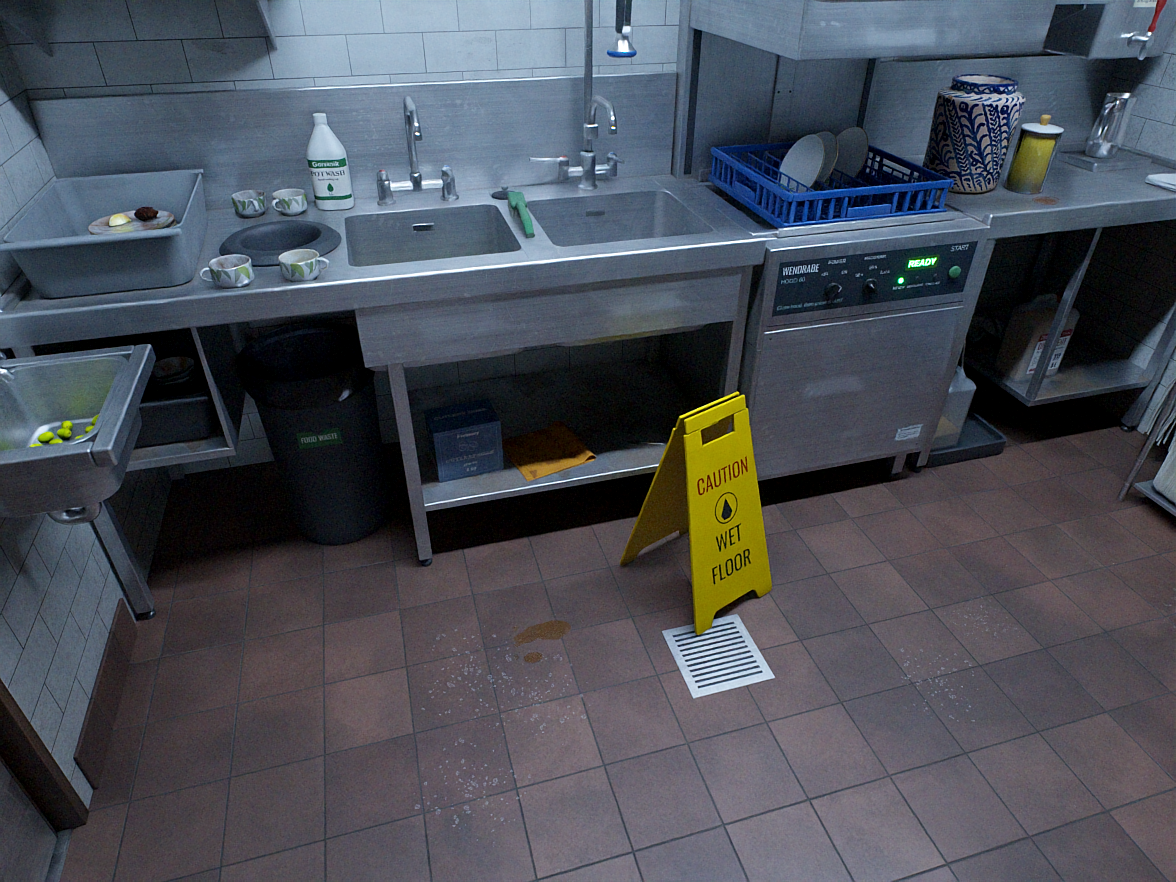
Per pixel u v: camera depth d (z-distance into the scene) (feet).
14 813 4.679
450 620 6.783
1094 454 8.939
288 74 6.699
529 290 5.979
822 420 7.543
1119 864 5.078
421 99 7.017
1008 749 5.772
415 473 6.705
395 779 5.539
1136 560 7.474
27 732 4.704
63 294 5.392
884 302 6.964
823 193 6.527
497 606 6.923
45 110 6.272
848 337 7.057
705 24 6.855
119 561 6.354
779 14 5.687
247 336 7.465
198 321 5.385
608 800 5.419
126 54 6.300
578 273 6.005
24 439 4.748
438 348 6.048
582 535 7.718
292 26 6.516
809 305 6.742
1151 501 8.229
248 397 8.223
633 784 5.520
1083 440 9.176
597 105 7.487
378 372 8.491
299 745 5.759
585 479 7.306
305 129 6.884
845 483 8.452
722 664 6.399
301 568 7.305
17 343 5.130
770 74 7.652
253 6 6.364
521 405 8.345
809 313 6.793
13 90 5.995
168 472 8.316
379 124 7.032
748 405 7.191
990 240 7.088
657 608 6.916
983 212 7.121
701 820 5.304
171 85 6.503
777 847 5.155
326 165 6.810
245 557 7.423
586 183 7.596
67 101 6.281
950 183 6.840
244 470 8.572
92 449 4.030
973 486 8.423
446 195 7.287
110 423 4.228
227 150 6.801
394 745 5.764
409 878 4.973
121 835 5.191
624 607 6.923
